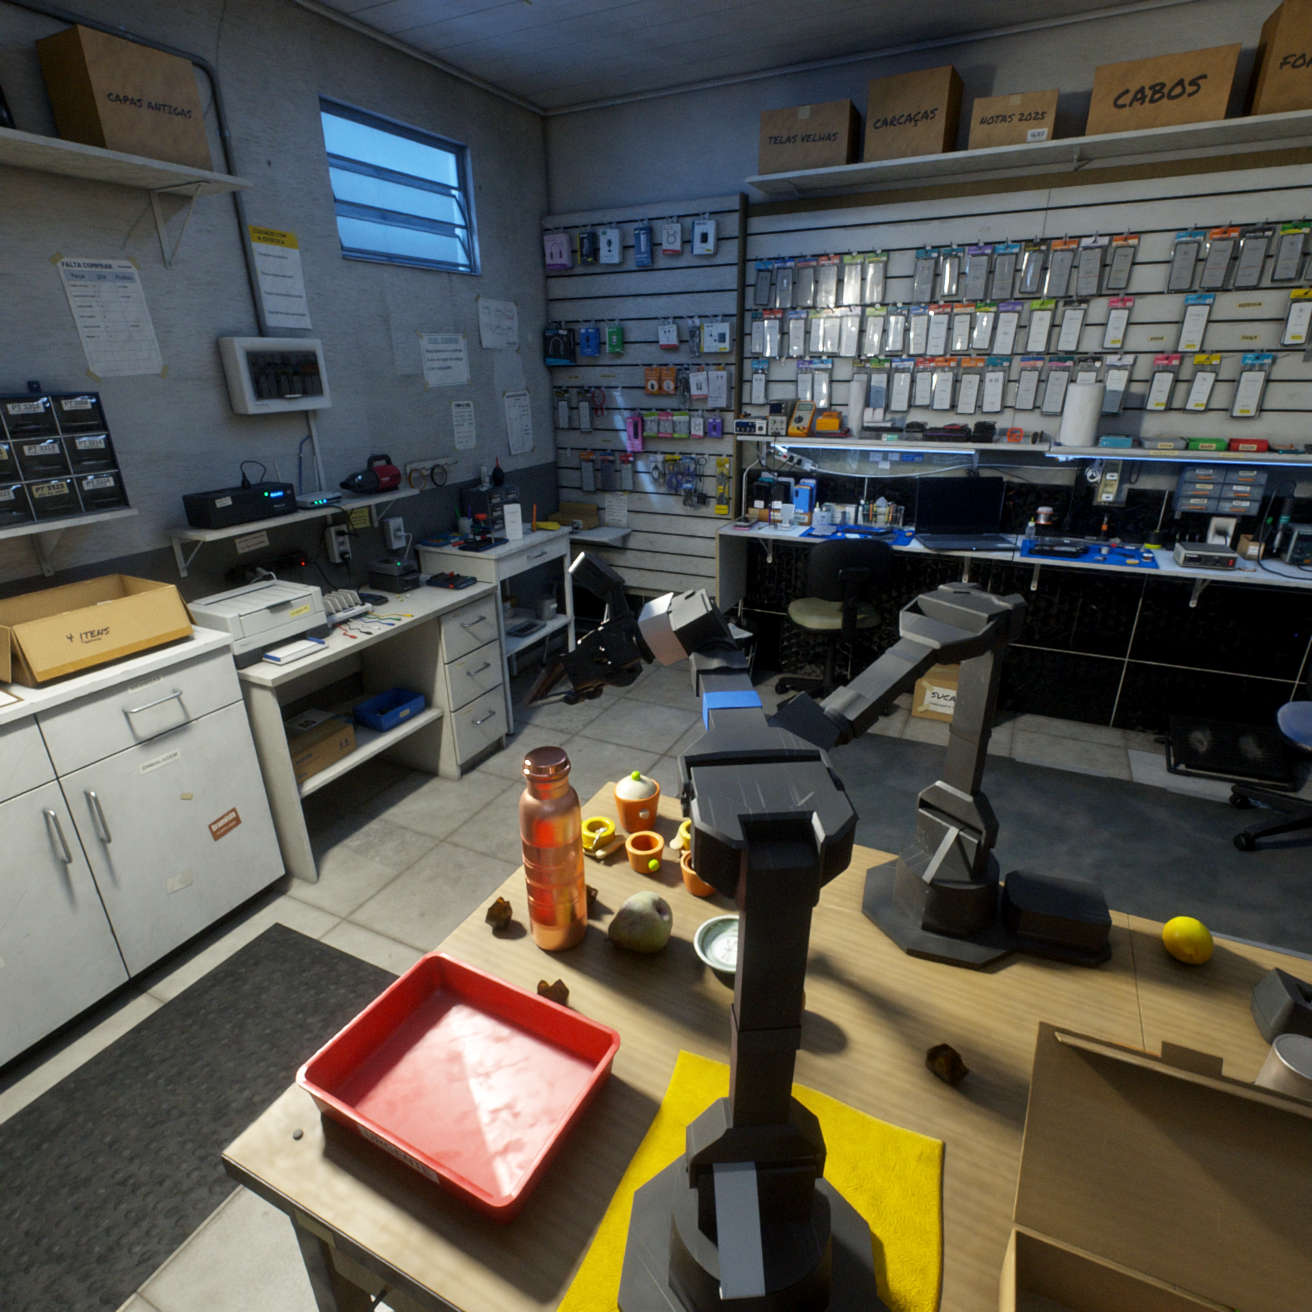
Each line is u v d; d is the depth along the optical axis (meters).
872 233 3.168
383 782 3.077
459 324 3.333
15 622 1.930
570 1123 0.711
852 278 3.249
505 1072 0.792
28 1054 1.870
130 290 2.140
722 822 0.434
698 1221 0.569
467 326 3.380
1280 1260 0.531
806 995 0.885
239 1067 1.837
